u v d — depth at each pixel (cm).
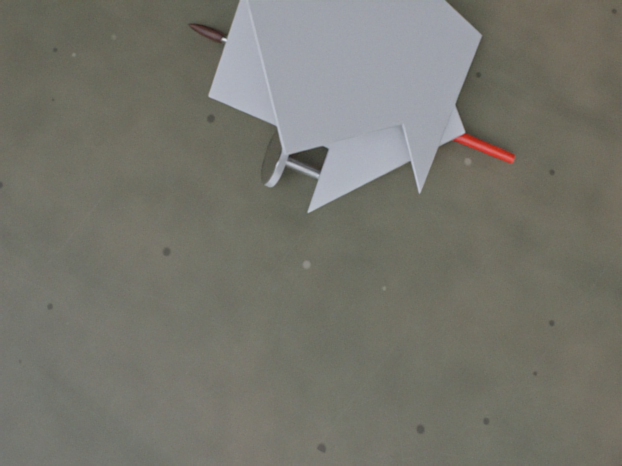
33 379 30.7
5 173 32.9
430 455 30.0
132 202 32.6
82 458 29.9
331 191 32.4
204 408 30.4
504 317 31.4
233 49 31.6
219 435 30.1
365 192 32.8
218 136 33.5
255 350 31.0
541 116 33.8
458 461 29.9
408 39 31.5
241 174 33.0
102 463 29.8
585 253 32.2
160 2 35.2
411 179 33.0
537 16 35.1
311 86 28.7
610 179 33.1
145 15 35.0
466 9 35.2
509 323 31.4
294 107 28.2
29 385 30.6
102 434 30.1
